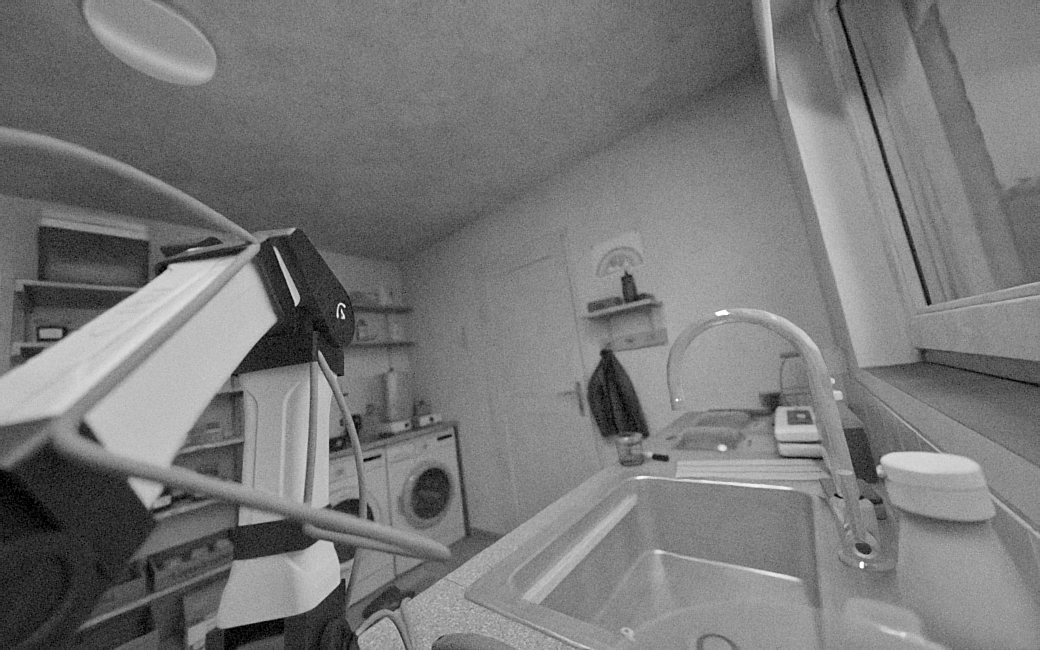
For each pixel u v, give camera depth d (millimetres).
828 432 467
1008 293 418
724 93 1668
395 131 1686
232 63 1249
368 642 435
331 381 290
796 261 1486
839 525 457
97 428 129
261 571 247
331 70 1329
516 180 2261
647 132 1900
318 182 1994
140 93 1313
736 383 1618
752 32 1421
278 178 1910
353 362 2912
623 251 1975
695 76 1608
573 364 2160
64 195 1806
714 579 719
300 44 1217
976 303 498
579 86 1572
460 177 2140
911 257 759
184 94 1342
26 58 1139
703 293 1712
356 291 2823
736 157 1632
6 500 103
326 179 1977
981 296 480
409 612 482
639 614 651
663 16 1301
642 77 1571
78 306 1809
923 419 447
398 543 146
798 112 983
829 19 851
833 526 542
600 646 374
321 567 268
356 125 1615
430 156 1906
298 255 265
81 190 1787
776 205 1533
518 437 2442
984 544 172
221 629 235
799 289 1479
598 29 1316
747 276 1597
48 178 1673
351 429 295
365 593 2092
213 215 204
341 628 268
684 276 1769
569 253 2202
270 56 1243
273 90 1378
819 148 953
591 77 1532
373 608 1960
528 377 2394
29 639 99
